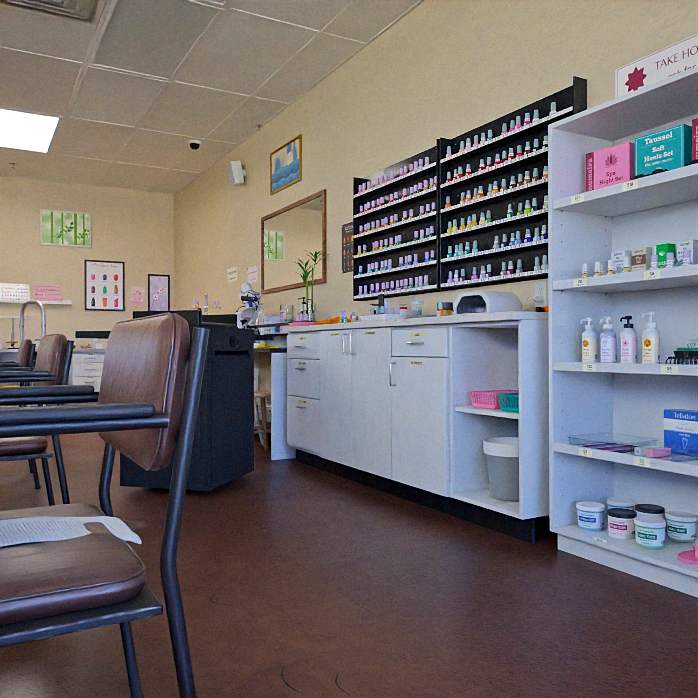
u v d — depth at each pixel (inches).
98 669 62.71
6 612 33.98
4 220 301.41
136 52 176.30
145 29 163.67
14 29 163.85
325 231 191.75
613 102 89.29
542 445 103.08
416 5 152.19
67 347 92.00
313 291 199.49
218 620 73.70
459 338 116.67
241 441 148.74
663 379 97.39
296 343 170.53
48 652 66.29
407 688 58.93
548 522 114.38
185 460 37.40
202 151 264.47
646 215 99.84
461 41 138.80
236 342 144.07
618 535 92.49
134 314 140.42
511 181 123.20
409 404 125.85
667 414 92.53
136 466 137.52
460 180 134.37
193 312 136.84
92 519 47.67
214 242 281.96
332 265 188.86
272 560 94.31
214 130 238.67
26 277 305.61
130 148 260.71
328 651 66.09
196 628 71.64
